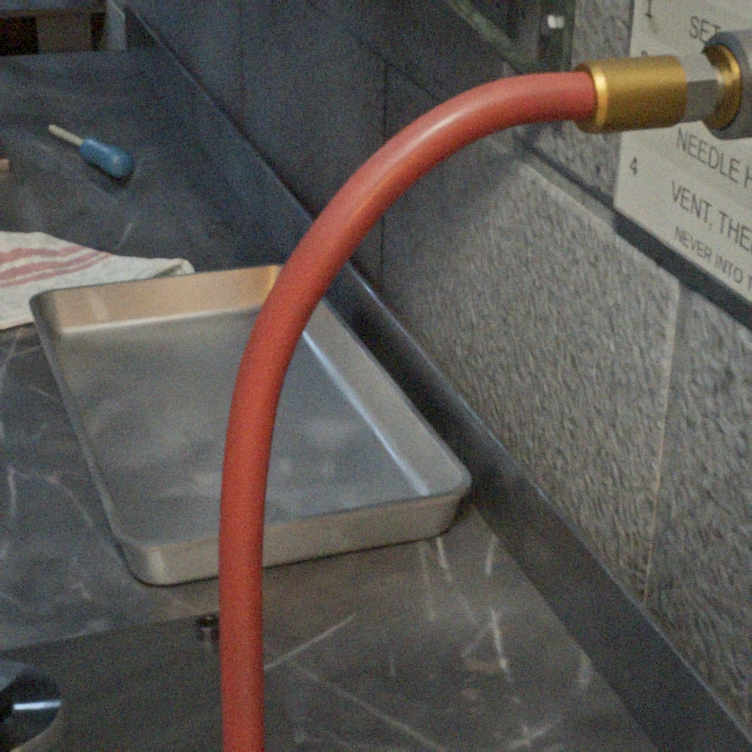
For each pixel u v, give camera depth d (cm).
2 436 97.9
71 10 209.6
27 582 83.0
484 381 91.5
